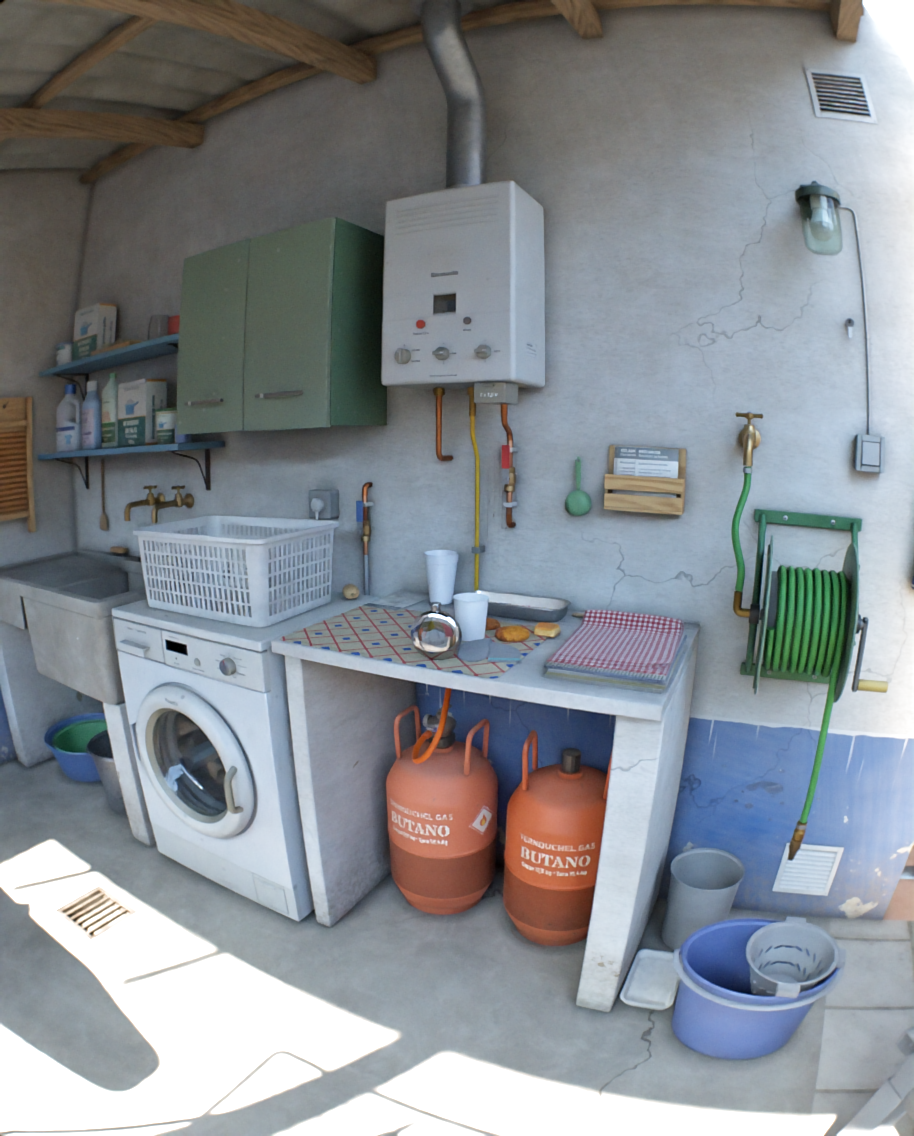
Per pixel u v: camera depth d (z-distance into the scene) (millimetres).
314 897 1632
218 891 1746
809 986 1024
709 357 1469
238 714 1548
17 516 2312
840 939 1423
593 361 1594
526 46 1461
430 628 1319
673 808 1634
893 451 1311
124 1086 925
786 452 1432
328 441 1967
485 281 1446
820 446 1392
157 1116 866
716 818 1652
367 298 1708
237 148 1943
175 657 1613
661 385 1534
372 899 1784
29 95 1279
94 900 1591
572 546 1705
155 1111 879
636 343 1539
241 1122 911
